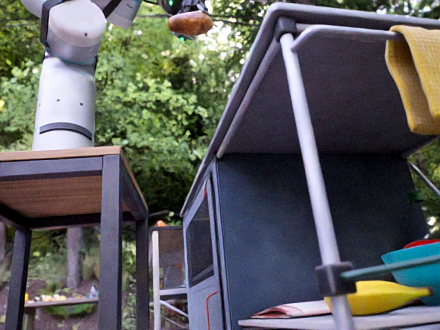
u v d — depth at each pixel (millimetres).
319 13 471
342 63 575
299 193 851
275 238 796
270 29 489
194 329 1087
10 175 580
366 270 329
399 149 944
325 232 366
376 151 942
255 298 737
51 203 811
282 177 857
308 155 398
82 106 800
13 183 680
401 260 492
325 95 661
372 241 844
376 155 942
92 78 880
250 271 756
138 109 6983
